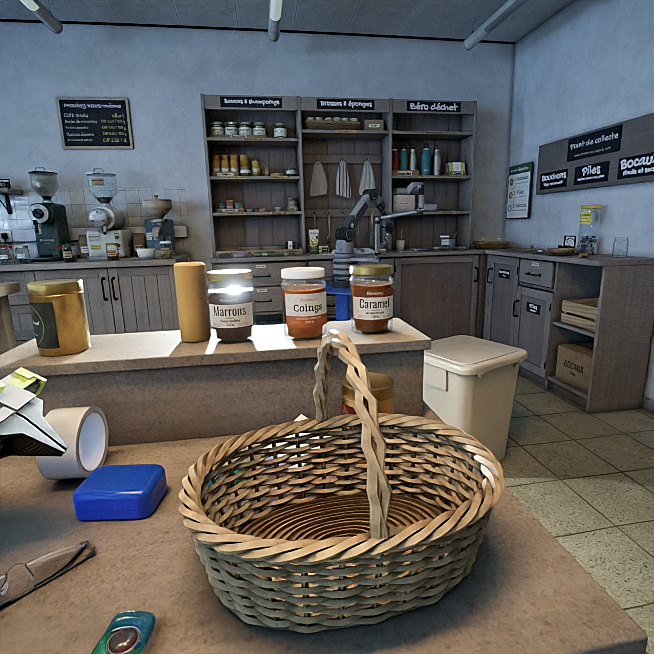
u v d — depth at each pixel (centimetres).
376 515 30.7
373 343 67.8
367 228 360.2
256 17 298.3
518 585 38.3
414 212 253.7
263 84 326.7
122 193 326.7
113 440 65.0
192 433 66.8
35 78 301.4
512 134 362.8
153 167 326.5
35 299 62.2
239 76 322.8
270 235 348.4
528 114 339.9
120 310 286.9
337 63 332.0
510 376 187.1
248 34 317.7
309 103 311.7
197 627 35.0
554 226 317.9
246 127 314.4
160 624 35.3
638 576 130.8
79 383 62.3
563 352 266.1
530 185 338.5
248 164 325.8
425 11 295.1
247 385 66.6
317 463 51.1
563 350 265.9
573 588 37.8
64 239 309.1
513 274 307.1
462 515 34.3
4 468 59.5
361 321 72.4
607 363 238.7
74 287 64.4
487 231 381.9
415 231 367.6
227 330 68.2
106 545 44.4
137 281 285.3
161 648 33.2
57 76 303.4
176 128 323.3
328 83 334.1
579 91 284.8
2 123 304.0
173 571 40.9
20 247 268.8
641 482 178.4
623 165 249.2
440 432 48.2
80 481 56.1
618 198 259.2
